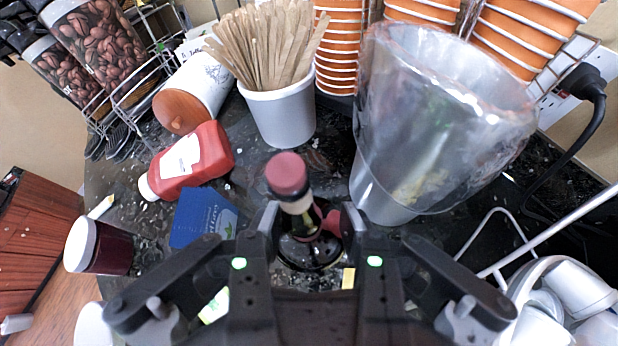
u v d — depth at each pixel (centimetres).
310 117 23.6
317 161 25.0
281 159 5.8
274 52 14.0
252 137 28.2
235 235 20.9
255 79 17.5
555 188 13.1
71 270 9.5
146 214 23.1
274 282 17.9
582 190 9.6
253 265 5.2
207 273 7.1
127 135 33.2
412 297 6.0
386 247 6.8
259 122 22.6
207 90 23.8
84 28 12.3
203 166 21.1
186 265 5.2
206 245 6.5
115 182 27.6
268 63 15.5
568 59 6.1
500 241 15.7
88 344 5.9
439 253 5.9
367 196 16.8
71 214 102.4
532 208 16.3
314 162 24.9
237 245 6.8
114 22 16.2
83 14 11.0
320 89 27.2
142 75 27.8
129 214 23.3
